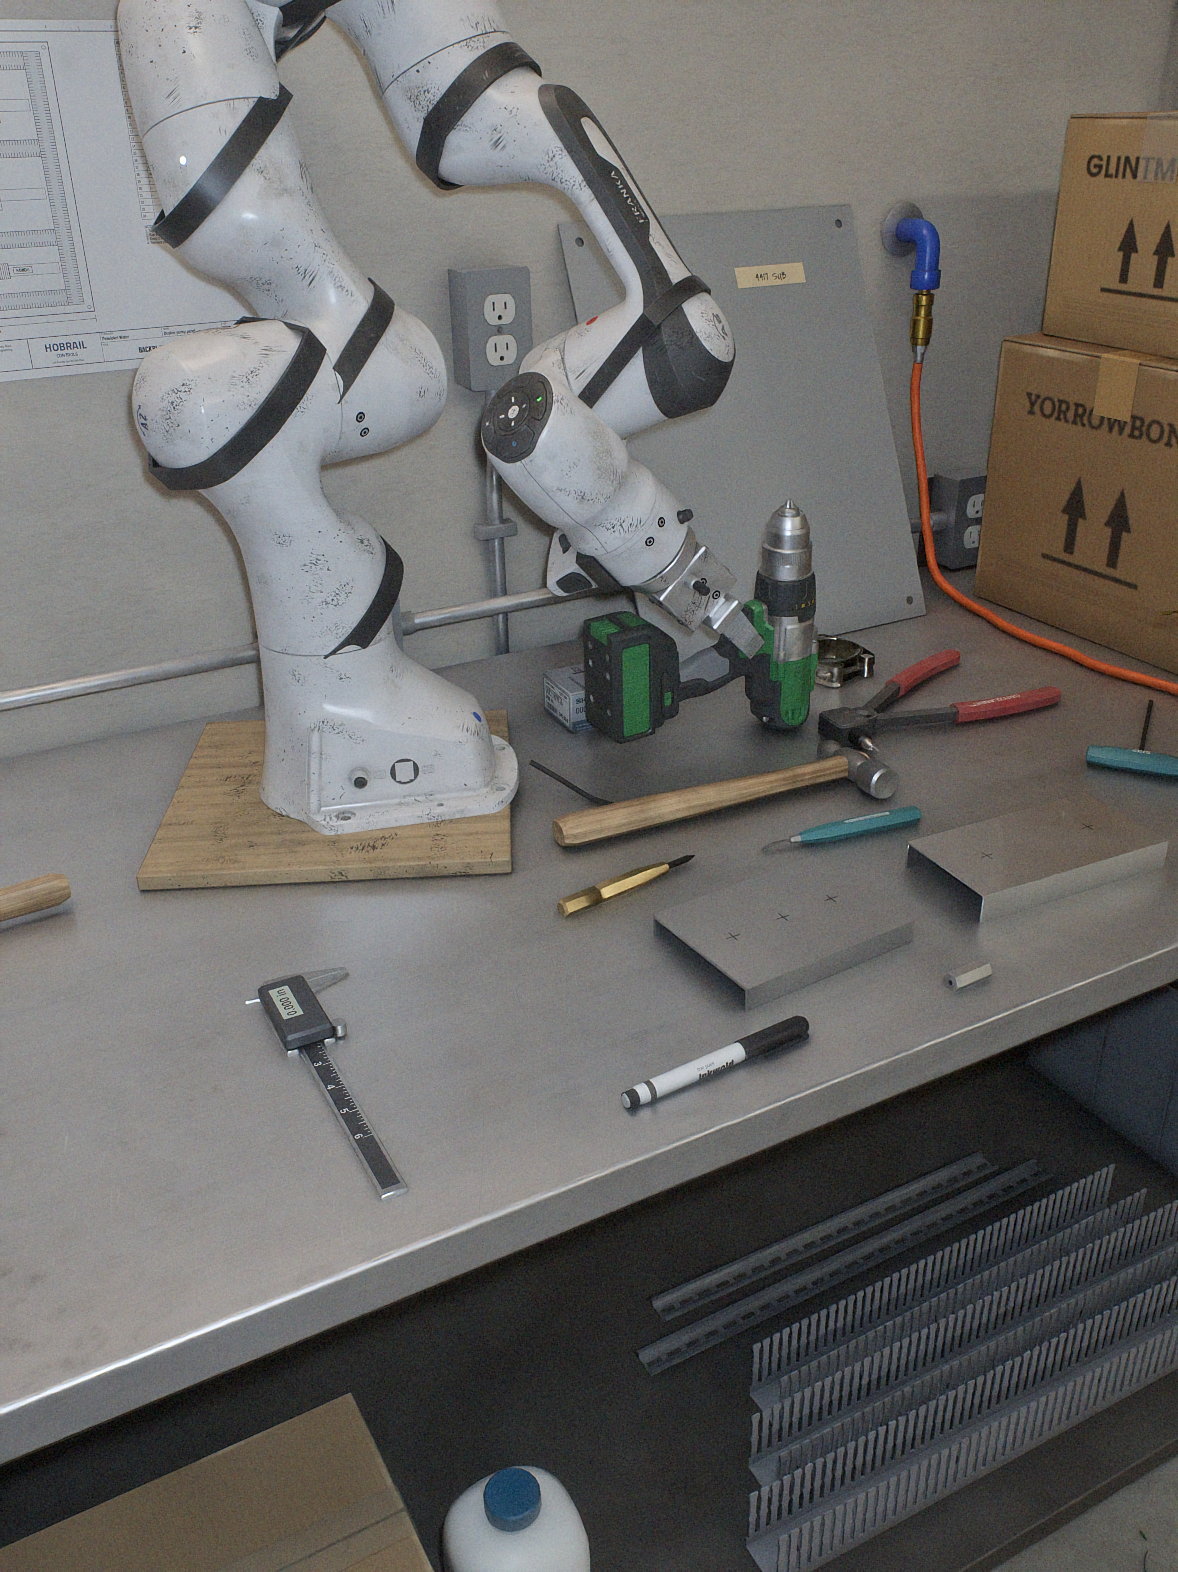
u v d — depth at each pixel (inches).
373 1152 30.73
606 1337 59.81
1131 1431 55.16
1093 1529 59.70
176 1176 30.36
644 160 54.88
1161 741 49.50
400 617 53.78
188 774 47.25
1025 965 37.04
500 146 39.45
